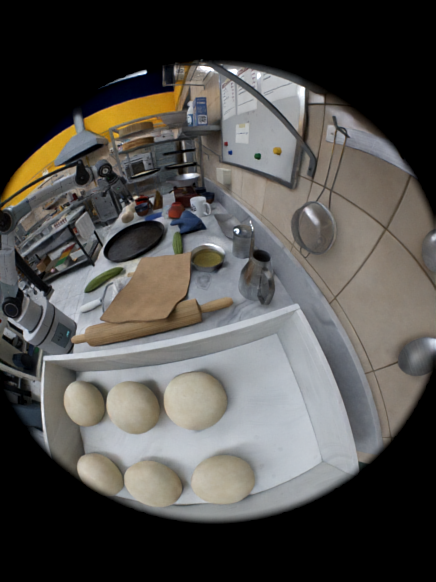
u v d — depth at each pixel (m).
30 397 0.605
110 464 0.119
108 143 1.699
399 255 0.106
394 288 0.126
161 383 0.277
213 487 0.096
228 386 0.273
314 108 0.099
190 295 0.430
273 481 0.120
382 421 0.095
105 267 0.533
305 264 0.361
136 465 0.126
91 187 2.379
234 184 0.635
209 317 0.387
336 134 0.098
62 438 0.105
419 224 0.055
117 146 1.878
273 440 0.189
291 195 0.320
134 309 0.354
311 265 0.340
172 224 0.619
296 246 0.378
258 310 0.392
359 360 0.206
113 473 0.100
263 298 0.376
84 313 0.399
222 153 0.593
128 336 0.318
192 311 0.336
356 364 0.189
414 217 0.060
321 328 0.294
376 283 0.163
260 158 0.354
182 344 0.227
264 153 0.325
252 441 0.194
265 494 0.094
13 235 0.207
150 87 0.895
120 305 0.365
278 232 0.443
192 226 0.591
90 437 0.165
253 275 0.353
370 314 0.182
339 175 0.161
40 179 0.177
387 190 0.087
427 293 0.062
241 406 0.245
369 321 0.185
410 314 0.095
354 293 0.219
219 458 0.154
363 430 0.117
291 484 0.099
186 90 0.615
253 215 0.520
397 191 0.070
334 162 0.155
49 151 0.975
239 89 0.200
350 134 0.083
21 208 0.180
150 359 0.262
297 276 0.356
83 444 0.144
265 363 0.298
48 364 0.184
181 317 0.332
